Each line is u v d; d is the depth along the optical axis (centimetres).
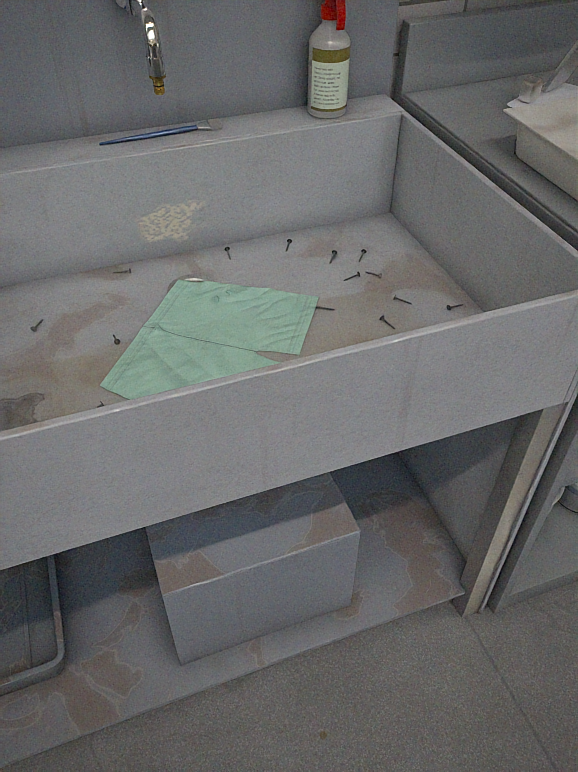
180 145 111.7
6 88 105.1
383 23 119.2
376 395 81.1
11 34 100.6
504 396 91.3
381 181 129.7
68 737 119.0
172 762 124.3
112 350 104.5
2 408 95.3
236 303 112.7
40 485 71.0
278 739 127.1
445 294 115.4
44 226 111.9
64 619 134.6
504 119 119.4
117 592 138.8
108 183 110.8
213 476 80.4
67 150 110.0
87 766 123.9
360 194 130.0
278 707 131.2
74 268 118.9
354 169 125.7
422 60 125.3
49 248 114.8
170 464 76.2
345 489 158.0
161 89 97.9
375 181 129.2
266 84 119.0
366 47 121.0
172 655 129.4
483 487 129.2
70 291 115.6
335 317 110.7
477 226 107.6
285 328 108.0
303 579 122.2
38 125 110.2
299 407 77.5
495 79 133.2
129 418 69.0
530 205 100.6
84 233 115.2
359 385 78.7
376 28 119.4
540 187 101.5
